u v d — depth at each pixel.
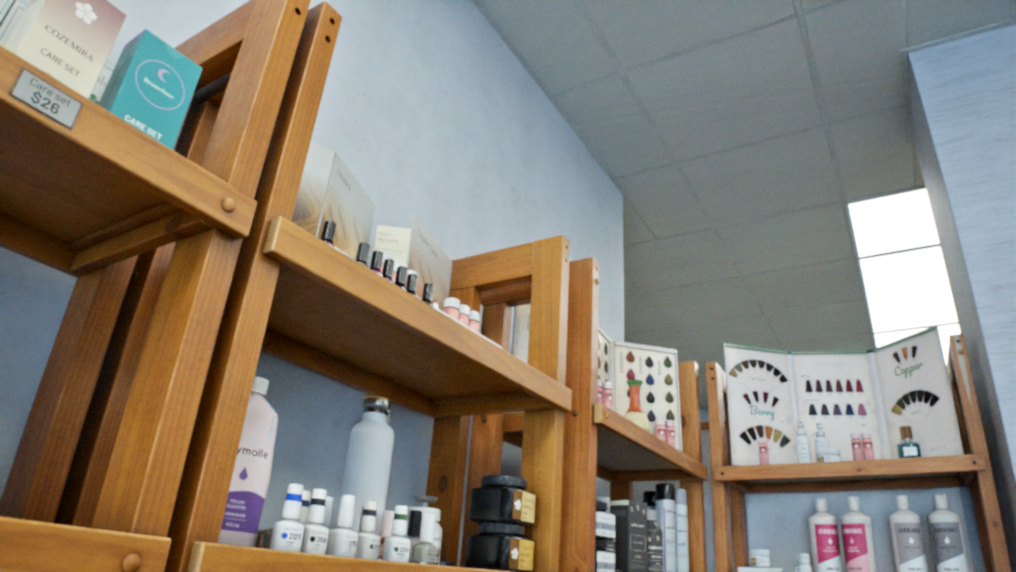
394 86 1.570
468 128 1.845
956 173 1.821
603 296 2.532
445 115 1.750
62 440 0.711
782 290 3.747
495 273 1.502
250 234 0.735
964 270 1.753
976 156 1.808
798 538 2.131
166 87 0.693
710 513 2.314
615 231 2.777
